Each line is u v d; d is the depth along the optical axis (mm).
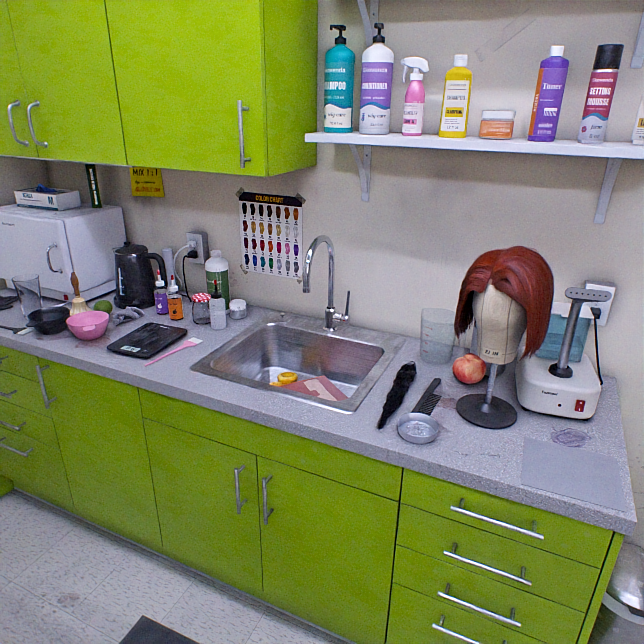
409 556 1324
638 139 1165
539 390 1274
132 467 1719
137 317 1826
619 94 1245
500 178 1430
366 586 1437
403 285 1676
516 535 1157
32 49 1557
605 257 1390
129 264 1869
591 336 1482
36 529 2085
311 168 1663
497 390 1419
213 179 1841
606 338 1466
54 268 1873
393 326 1748
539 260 1121
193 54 1333
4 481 2249
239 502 1478
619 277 1393
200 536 1697
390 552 1348
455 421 1278
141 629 1690
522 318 1121
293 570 1552
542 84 1201
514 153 1391
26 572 1897
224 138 1386
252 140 1352
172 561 1949
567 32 1244
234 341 1675
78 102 1557
